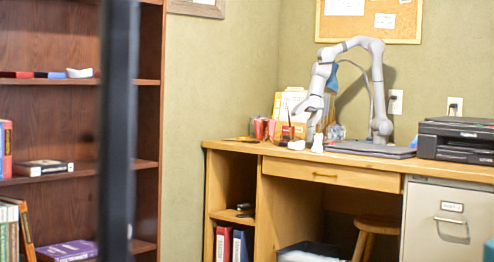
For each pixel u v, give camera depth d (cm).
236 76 326.7
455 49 296.6
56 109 242.8
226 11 316.3
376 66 292.5
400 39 310.4
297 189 317.6
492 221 232.5
